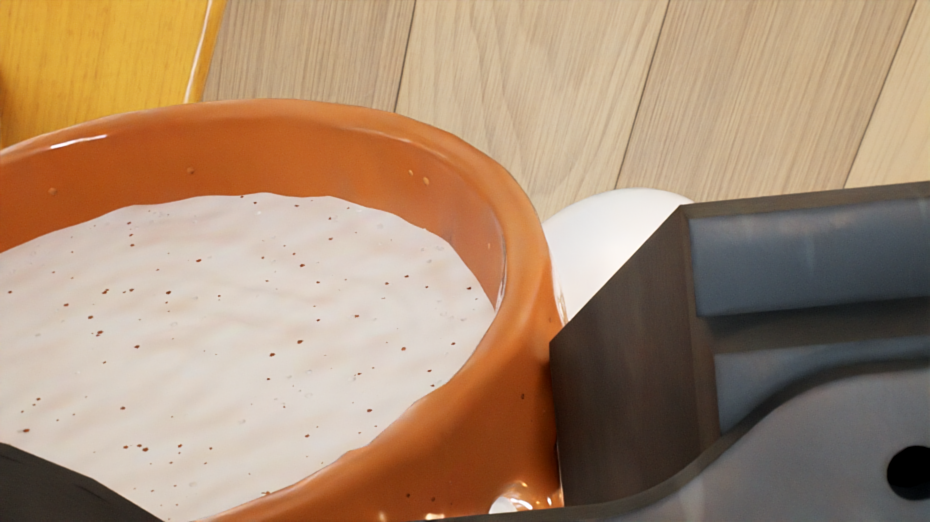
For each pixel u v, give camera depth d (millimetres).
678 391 150
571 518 127
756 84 1501
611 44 1463
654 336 155
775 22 1463
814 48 1483
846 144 1550
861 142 1550
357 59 1451
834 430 125
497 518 128
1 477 112
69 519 110
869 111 1529
